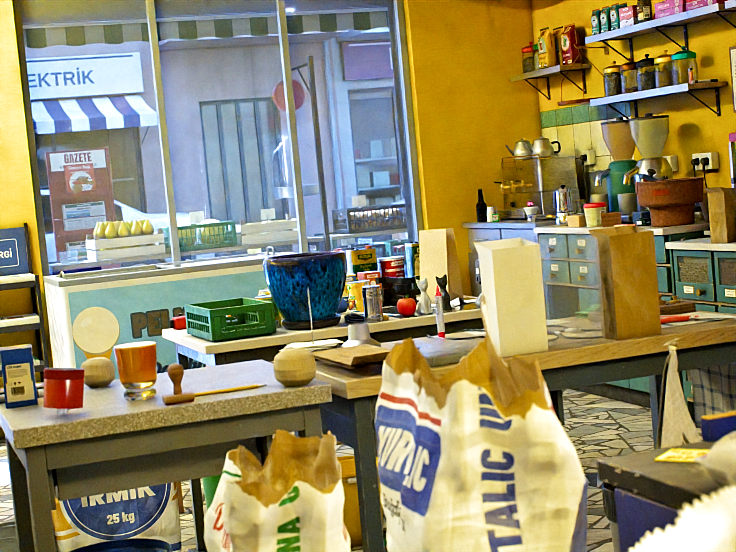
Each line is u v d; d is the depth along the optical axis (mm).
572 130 7977
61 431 2468
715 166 6637
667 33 6941
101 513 4324
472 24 8163
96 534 4320
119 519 4343
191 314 4263
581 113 7855
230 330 4265
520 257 2792
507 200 8137
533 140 8329
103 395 2765
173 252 7664
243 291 6810
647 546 1277
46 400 2522
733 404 3212
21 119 7296
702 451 1749
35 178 7391
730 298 5648
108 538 4333
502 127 8255
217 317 4061
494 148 8242
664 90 6619
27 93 7360
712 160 6630
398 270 7847
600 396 6901
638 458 1754
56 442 2466
